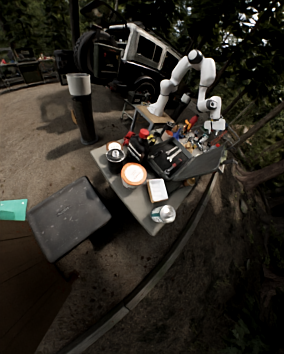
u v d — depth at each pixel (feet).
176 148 2.268
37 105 3.989
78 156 3.742
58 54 1.553
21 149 2.610
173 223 3.896
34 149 2.932
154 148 1.963
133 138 1.234
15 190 1.981
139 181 1.252
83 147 4.037
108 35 1.729
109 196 3.521
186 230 3.674
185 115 12.145
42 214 1.098
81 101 2.333
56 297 0.784
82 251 2.268
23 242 1.019
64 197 1.399
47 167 2.945
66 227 1.199
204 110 1.863
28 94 4.078
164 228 3.671
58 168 3.145
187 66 1.476
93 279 1.931
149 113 2.884
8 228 0.848
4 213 1.300
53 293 0.806
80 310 1.218
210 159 1.351
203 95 1.784
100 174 3.785
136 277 2.389
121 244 2.849
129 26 2.065
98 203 1.607
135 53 3.392
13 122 2.764
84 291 1.617
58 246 1.002
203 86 1.552
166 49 3.916
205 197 4.928
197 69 1.463
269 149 9.611
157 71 5.351
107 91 8.038
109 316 1.293
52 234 1.043
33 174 2.560
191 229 3.672
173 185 1.802
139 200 1.428
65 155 3.504
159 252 3.113
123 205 3.561
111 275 2.194
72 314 1.053
